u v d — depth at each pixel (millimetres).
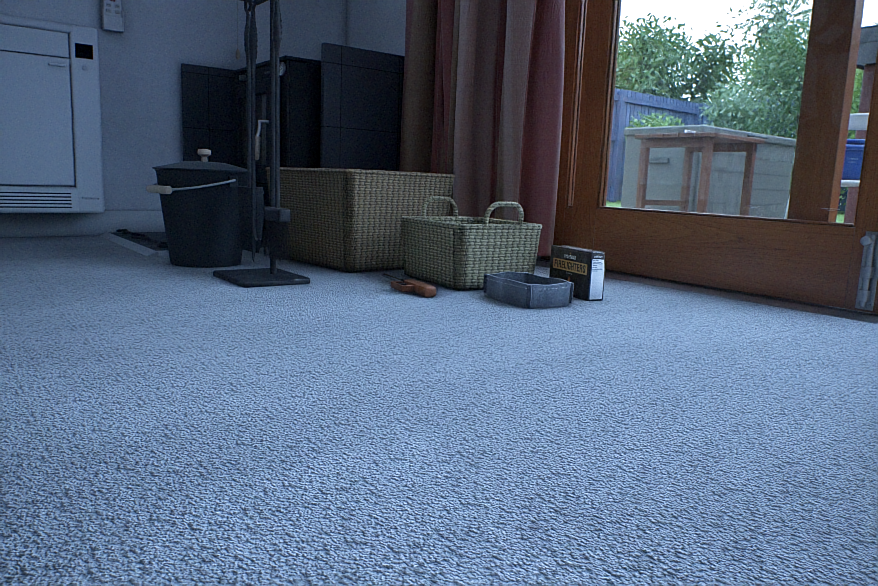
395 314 1212
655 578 420
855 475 588
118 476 529
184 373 807
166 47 2451
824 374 921
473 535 463
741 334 1162
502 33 1955
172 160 2527
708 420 716
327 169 1693
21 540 432
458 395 767
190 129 2516
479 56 2012
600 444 638
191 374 804
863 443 666
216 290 1383
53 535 440
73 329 1001
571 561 436
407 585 403
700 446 642
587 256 1432
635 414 726
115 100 2377
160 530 452
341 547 441
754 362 971
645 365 931
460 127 1994
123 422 642
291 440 617
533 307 1322
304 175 1787
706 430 686
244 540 445
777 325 1255
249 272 1570
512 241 1534
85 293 1291
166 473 538
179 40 2474
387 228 1747
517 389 799
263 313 1174
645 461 602
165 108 2483
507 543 455
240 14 2592
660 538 469
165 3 2425
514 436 649
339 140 2220
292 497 507
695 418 721
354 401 732
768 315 1356
